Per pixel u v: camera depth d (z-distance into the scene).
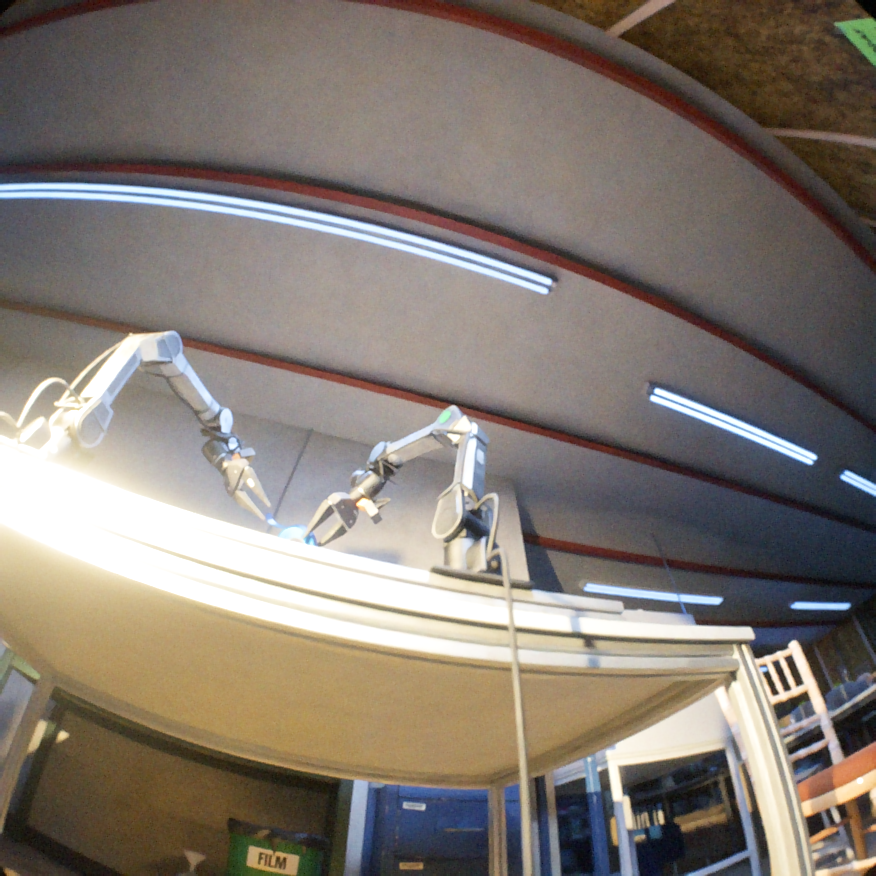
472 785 1.058
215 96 1.812
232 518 2.416
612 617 0.505
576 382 2.976
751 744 0.399
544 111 1.907
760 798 0.337
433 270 2.525
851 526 4.038
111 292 2.552
